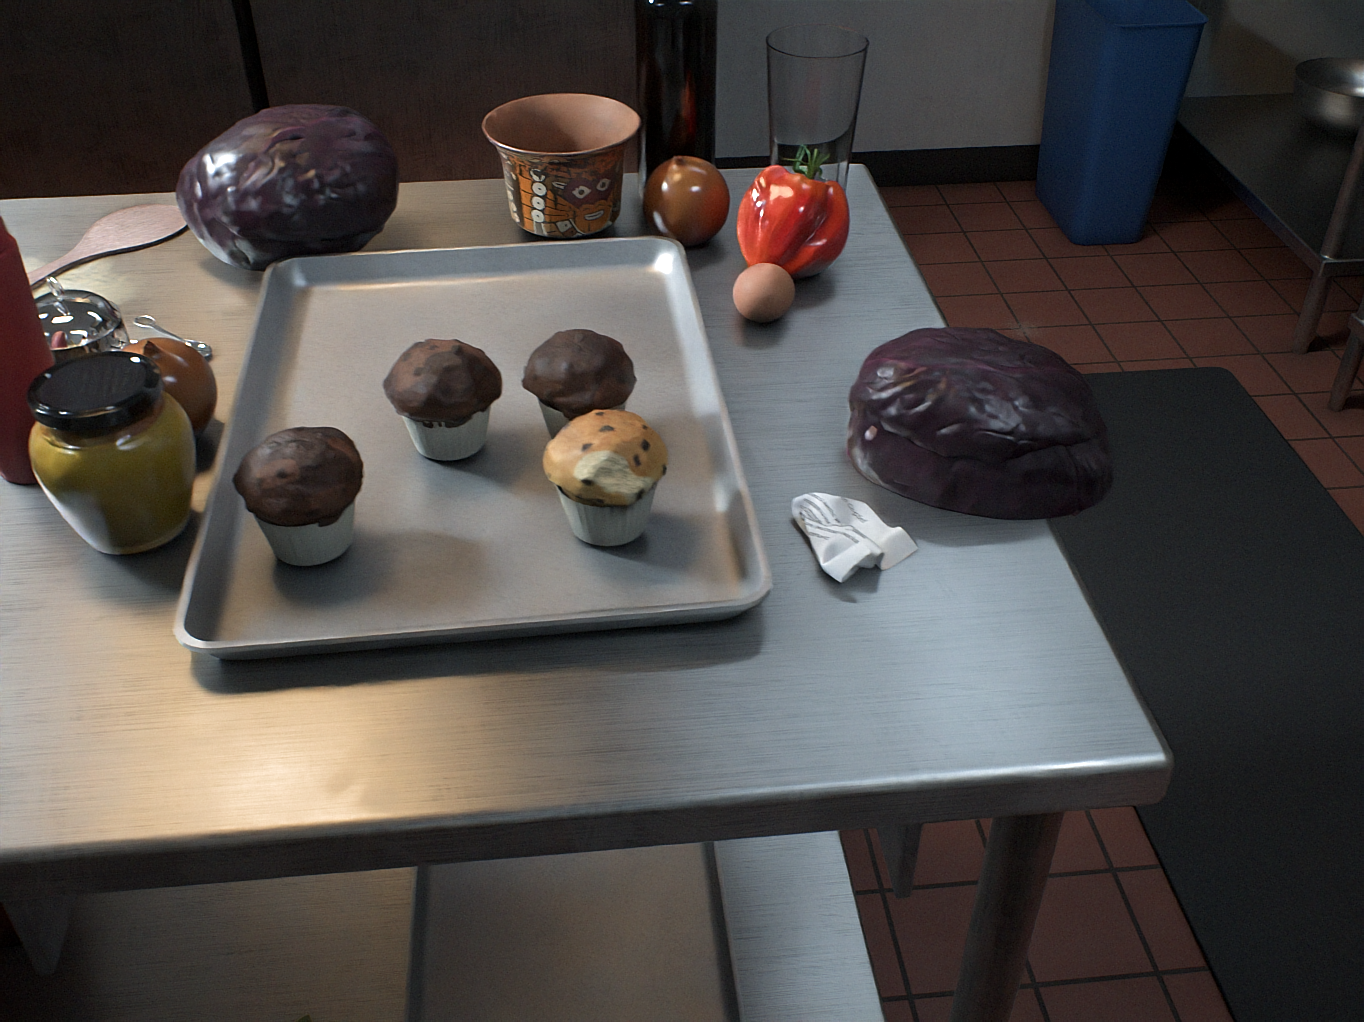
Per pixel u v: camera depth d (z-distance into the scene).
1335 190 2.883
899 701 0.724
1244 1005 1.586
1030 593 0.794
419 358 0.861
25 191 2.336
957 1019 0.900
